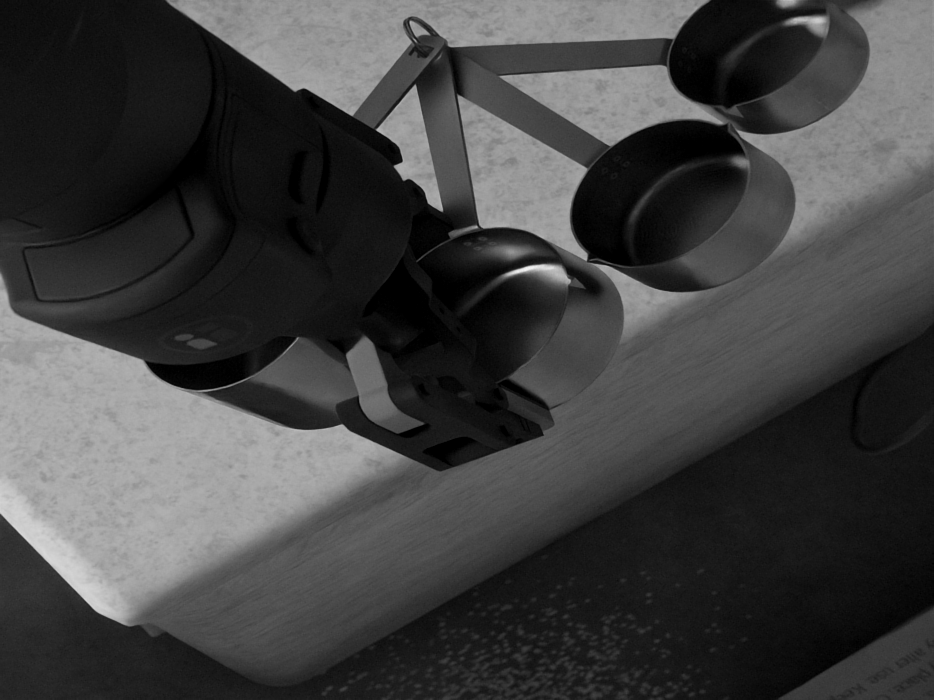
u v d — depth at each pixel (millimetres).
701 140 704
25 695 1854
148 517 1007
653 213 720
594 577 1876
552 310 730
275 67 1051
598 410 1189
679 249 708
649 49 708
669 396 1307
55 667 1859
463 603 1871
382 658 1862
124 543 1005
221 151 526
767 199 672
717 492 1892
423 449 647
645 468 1666
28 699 1853
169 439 1014
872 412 1906
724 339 1194
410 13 1057
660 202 720
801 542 1883
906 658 1706
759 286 1074
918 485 1894
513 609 1870
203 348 553
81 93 477
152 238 520
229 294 531
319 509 1014
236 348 557
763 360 1399
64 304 527
